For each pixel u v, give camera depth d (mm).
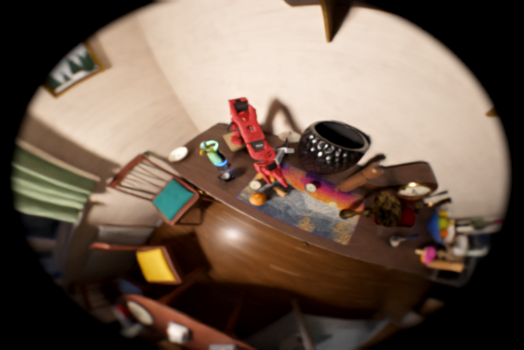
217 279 692
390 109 158
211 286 633
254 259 835
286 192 331
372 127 243
